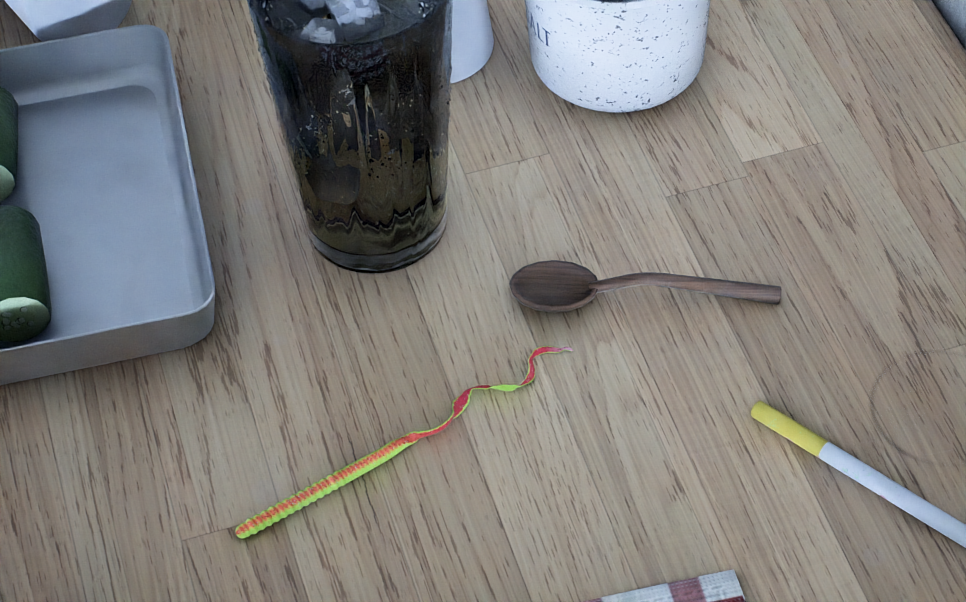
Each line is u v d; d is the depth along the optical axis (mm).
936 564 883
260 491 905
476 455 919
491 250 1000
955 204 1023
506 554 885
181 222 1007
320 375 949
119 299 975
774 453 921
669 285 969
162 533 890
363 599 869
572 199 1023
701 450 922
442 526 894
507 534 892
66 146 1042
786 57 1092
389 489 907
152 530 891
